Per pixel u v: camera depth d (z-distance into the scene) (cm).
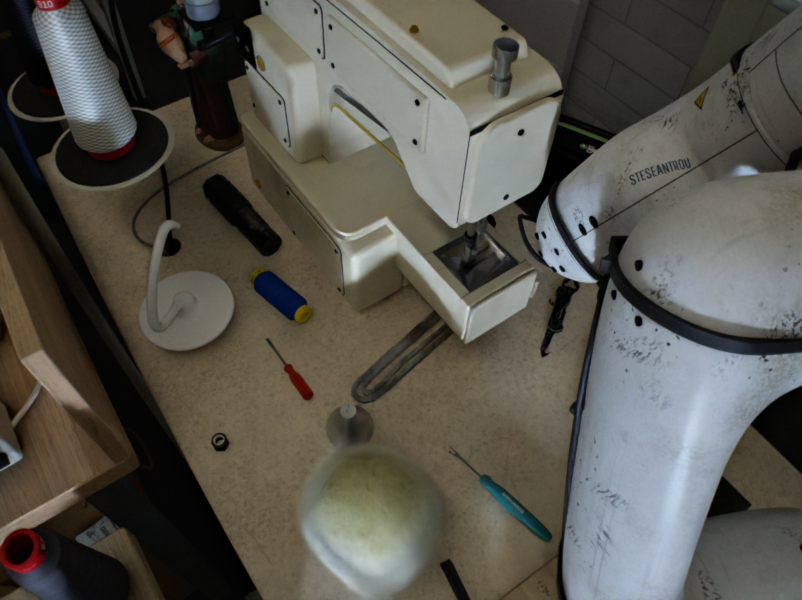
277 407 67.2
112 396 149.7
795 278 19.1
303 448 64.6
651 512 23.6
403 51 48.8
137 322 72.9
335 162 72.1
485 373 70.3
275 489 62.0
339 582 57.0
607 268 24.0
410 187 70.1
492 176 50.2
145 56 231.1
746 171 30.5
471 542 59.5
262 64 64.8
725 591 29.6
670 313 20.6
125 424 145.6
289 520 60.2
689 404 20.9
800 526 32.0
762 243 19.4
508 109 46.9
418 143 51.9
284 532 59.5
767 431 148.5
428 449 64.9
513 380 69.8
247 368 69.8
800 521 32.4
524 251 80.7
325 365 70.3
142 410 147.8
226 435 65.1
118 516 74.2
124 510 74.0
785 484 63.2
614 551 26.0
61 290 160.6
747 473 63.9
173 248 80.9
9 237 54.5
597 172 36.3
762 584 29.8
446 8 50.2
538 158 52.6
